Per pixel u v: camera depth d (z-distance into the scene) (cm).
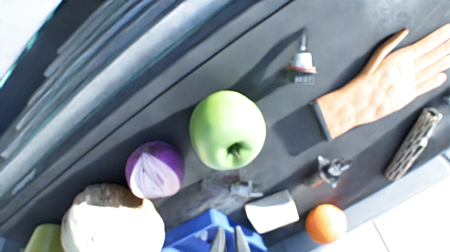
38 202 40.1
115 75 34.2
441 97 39.8
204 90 32.0
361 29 29.9
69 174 37.1
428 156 50.5
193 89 31.7
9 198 40.6
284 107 35.6
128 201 37.2
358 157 45.7
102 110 34.5
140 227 35.6
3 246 49.1
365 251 53.3
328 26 29.1
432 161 54.6
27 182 38.7
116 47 40.5
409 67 33.0
